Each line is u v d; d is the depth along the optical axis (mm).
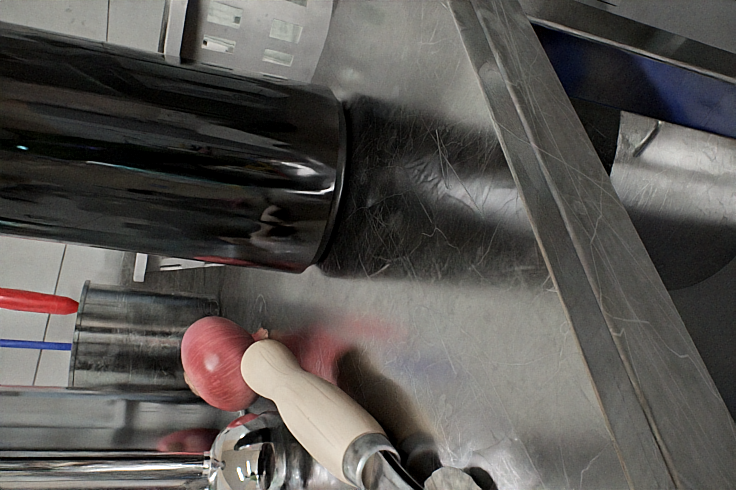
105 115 272
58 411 441
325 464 226
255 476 354
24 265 848
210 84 299
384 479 204
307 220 310
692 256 779
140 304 668
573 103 732
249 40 389
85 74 275
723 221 753
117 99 276
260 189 297
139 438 441
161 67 295
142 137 277
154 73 290
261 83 314
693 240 757
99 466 345
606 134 682
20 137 261
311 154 304
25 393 453
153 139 278
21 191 269
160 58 302
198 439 456
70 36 293
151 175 280
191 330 425
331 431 225
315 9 394
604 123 687
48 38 282
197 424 466
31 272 845
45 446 415
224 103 295
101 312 644
